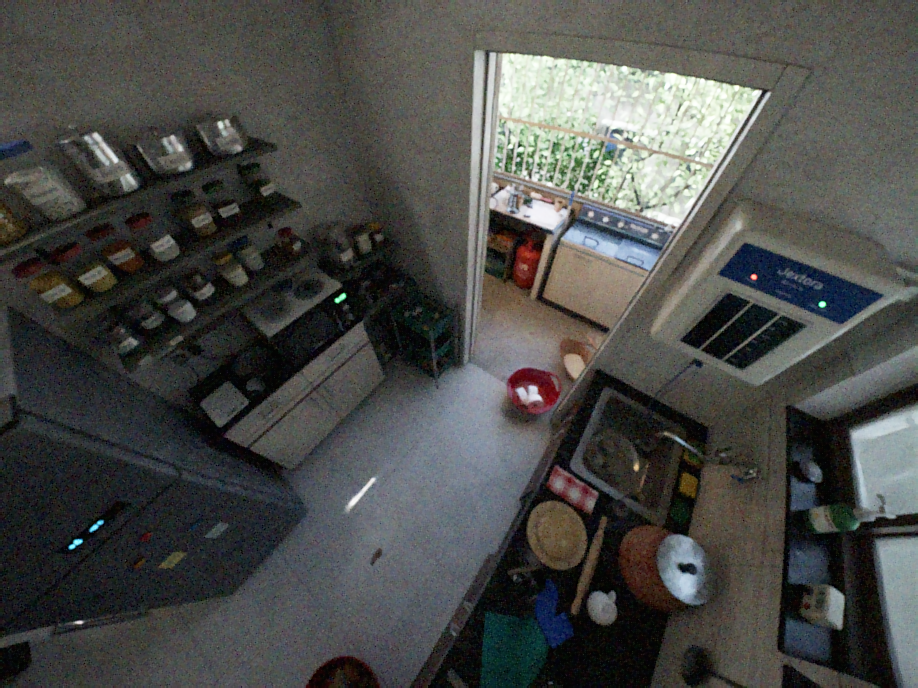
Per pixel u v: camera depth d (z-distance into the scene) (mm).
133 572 878
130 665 1260
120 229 930
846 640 497
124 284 882
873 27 436
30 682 1194
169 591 1053
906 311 631
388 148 1409
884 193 547
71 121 721
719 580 773
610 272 2279
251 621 1421
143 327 1019
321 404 1806
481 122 1094
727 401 1139
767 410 960
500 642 840
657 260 1038
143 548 876
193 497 969
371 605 1489
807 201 643
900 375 635
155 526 883
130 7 704
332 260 1599
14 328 702
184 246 1017
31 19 592
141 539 848
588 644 833
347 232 1559
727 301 718
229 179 1143
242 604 1467
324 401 1817
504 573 963
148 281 899
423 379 2418
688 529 1029
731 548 800
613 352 1367
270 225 1372
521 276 2983
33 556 611
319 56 1178
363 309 1843
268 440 1558
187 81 889
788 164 626
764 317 683
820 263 550
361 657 1347
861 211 588
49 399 630
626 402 1376
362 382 2081
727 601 708
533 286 2902
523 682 770
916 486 534
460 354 2382
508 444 2069
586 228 2511
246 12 915
